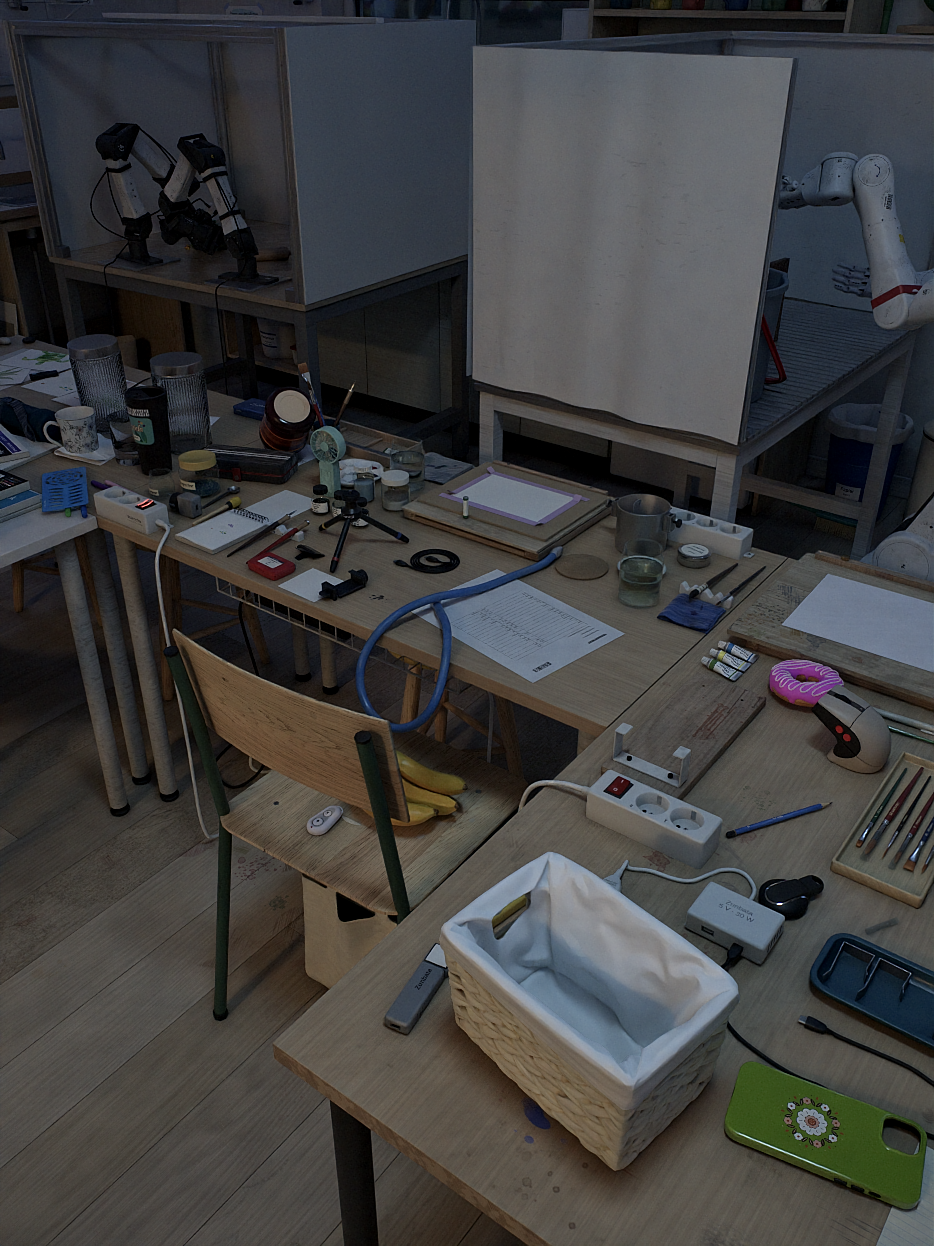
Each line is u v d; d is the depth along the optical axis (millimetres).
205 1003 1993
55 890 2242
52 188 3761
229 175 4351
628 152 2135
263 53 4042
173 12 5130
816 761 1431
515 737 2383
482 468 2216
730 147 2006
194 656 1553
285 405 2217
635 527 1913
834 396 2680
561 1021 900
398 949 1151
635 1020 1016
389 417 4708
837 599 1753
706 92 1986
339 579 1868
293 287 3272
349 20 3191
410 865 1663
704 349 2210
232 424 2532
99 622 3154
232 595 2171
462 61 3516
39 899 2220
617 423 2422
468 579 1870
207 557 1941
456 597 1783
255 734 1561
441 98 3481
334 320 4591
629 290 2259
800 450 4011
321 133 3079
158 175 3673
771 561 1929
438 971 1105
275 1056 1056
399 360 4460
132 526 2042
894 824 1317
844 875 1243
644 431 2387
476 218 2425
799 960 1138
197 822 2424
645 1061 866
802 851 1282
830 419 3668
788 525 3766
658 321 2229
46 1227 1633
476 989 991
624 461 3993
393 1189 1684
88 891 2239
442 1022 1069
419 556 1938
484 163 2352
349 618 1754
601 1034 1042
